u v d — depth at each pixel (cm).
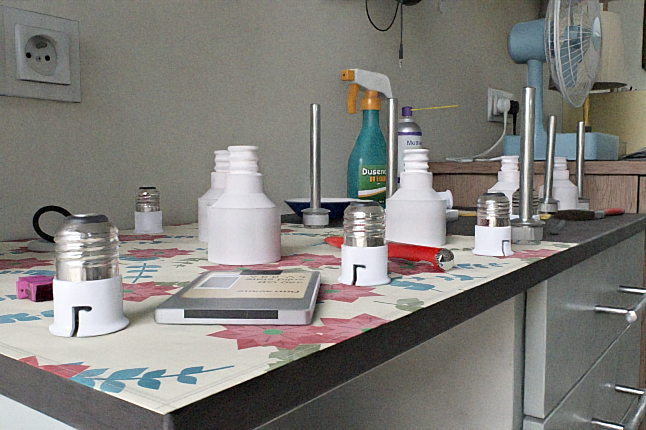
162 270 41.0
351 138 104.9
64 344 23.9
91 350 23.1
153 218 63.7
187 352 22.8
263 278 33.8
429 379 55.7
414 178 53.0
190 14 74.9
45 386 21.7
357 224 35.3
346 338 24.7
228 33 80.2
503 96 160.3
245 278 33.8
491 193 47.4
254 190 44.0
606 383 72.5
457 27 137.7
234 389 19.8
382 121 113.0
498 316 51.4
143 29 69.4
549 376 52.5
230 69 80.8
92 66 64.4
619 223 75.0
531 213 54.2
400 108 118.2
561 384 55.9
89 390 20.0
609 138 112.8
